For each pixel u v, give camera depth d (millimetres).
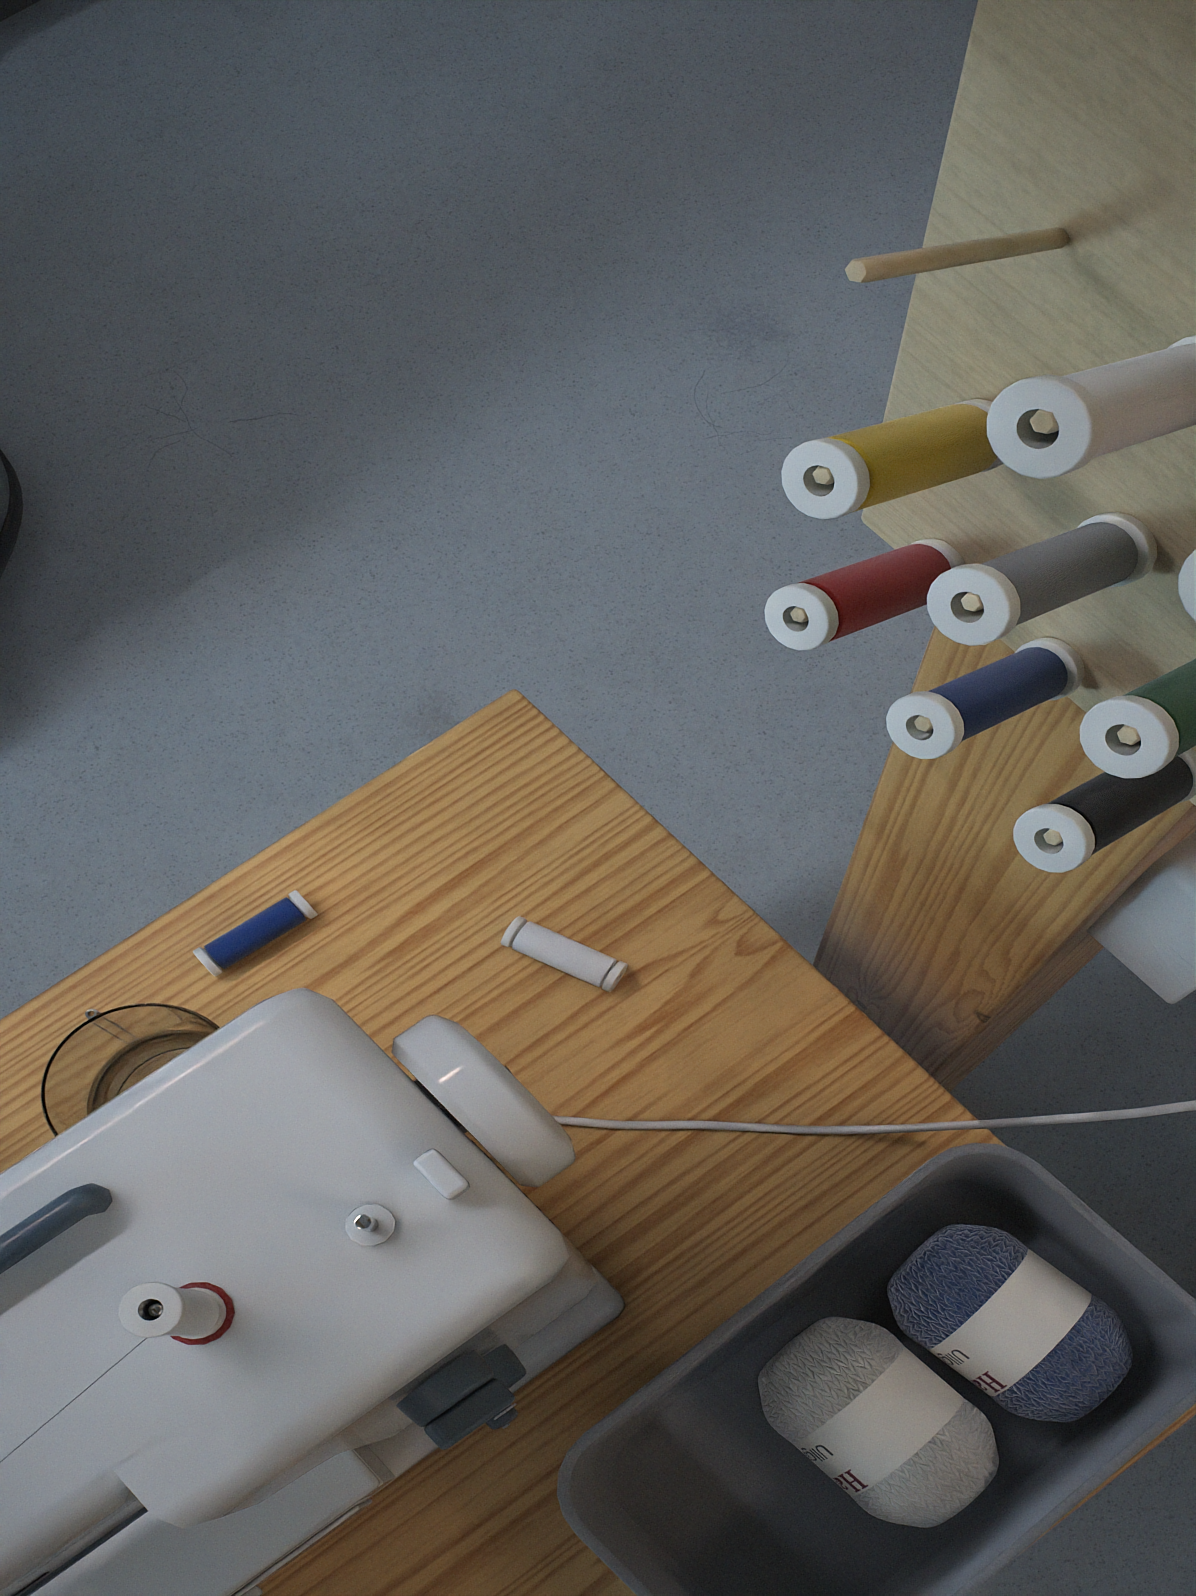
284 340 1916
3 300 1933
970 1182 905
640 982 945
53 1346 610
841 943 974
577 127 1999
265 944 944
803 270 1940
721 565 1832
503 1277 617
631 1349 888
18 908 1723
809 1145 918
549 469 1867
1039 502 432
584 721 1780
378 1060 650
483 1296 616
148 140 1996
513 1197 635
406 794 978
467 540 1842
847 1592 849
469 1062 649
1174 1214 1629
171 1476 597
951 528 477
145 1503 594
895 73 2020
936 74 2019
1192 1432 1571
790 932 1712
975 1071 1670
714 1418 874
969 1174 894
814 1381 817
